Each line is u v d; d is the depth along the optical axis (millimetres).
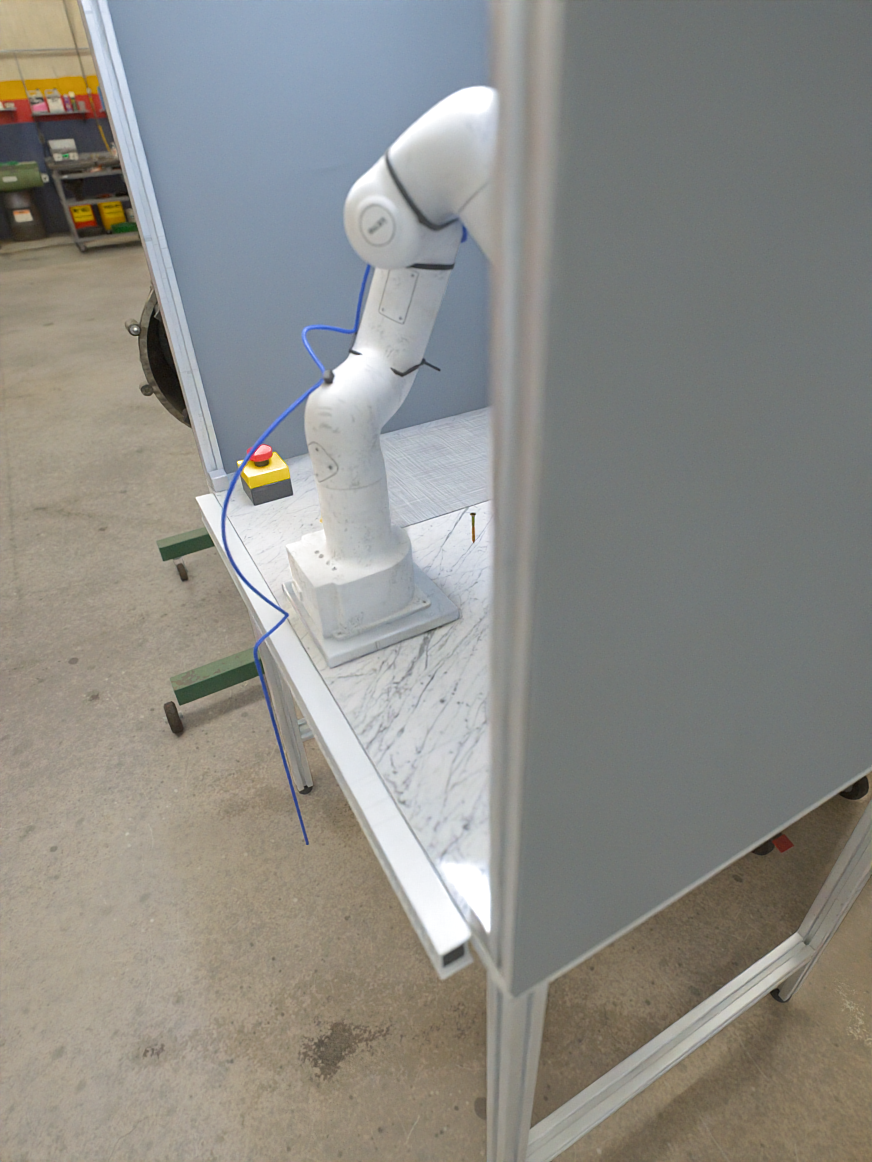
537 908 418
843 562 381
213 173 955
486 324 1294
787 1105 1109
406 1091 1151
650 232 203
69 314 5825
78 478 3166
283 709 1482
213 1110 1140
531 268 203
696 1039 1007
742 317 241
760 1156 1057
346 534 755
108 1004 1285
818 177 224
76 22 9039
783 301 247
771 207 221
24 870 1523
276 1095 1154
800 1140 1071
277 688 1442
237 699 1938
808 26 193
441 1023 1235
